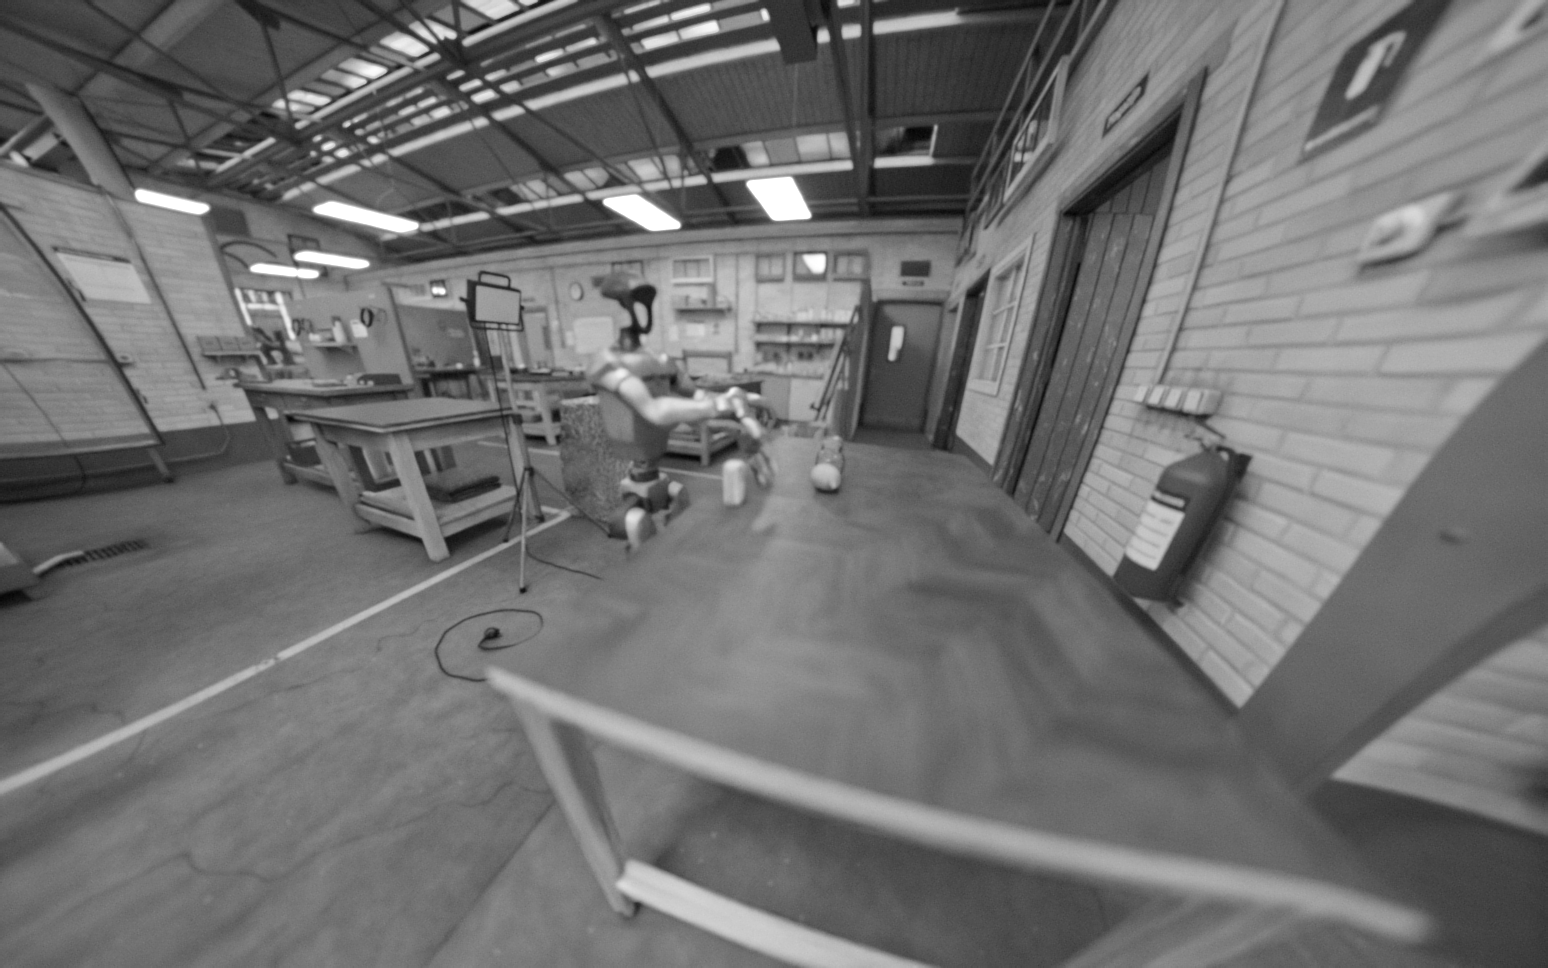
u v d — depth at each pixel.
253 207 7.769
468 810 0.813
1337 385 0.578
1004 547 0.677
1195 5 0.956
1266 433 0.719
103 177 2.365
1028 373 2.260
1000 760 0.293
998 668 0.393
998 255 3.157
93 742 0.807
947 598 0.518
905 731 0.320
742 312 6.698
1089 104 1.649
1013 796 0.265
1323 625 0.550
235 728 0.901
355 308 2.323
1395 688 0.439
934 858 0.775
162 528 1.910
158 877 0.598
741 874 0.744
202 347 2.762
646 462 1.003
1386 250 0.499
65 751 0.782
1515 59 0.429
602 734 0.360
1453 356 0.432
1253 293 0.772
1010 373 2.521
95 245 2.239
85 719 0.858
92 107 4.304
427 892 0.653
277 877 0.627
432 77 2.794
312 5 3.260
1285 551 0.647
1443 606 0.409
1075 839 0.233
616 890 0.593
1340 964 0.547
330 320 2.344
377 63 4.428
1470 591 0.391
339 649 1.233
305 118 5.110
